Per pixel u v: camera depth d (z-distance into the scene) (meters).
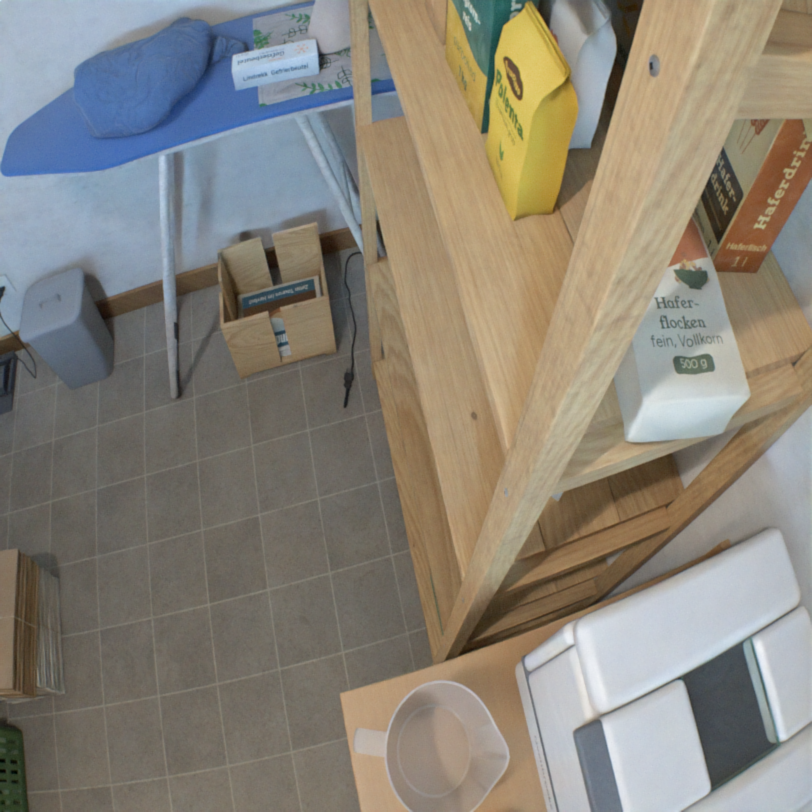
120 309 1.989
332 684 1.529
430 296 0.960
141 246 1.820
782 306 0.524
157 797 1.375
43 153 1.100
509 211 0.554
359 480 1.771
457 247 0.538
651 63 0.173
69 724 1.433
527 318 0.508
